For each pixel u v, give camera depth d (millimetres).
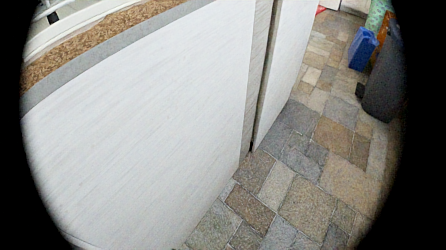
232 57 452
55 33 158
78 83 187
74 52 171
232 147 766
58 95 173
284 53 736
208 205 835
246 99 665
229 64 454
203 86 397
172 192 479
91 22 186
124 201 329
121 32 206
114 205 309
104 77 211
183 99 357
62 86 173
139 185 349
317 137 1112
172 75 306
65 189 215
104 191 277
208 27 332
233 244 758
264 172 984
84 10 174
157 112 312
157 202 434
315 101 1324
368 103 1172
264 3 477
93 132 225
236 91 560
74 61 174
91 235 284
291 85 1228
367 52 1415
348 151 1025
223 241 769
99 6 185
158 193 421
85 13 176
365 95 1224
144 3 216
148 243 485
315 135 1123
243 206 870
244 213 847
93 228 283
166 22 252
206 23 323
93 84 202
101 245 317
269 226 799
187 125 407
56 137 185
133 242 414
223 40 389
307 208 837
